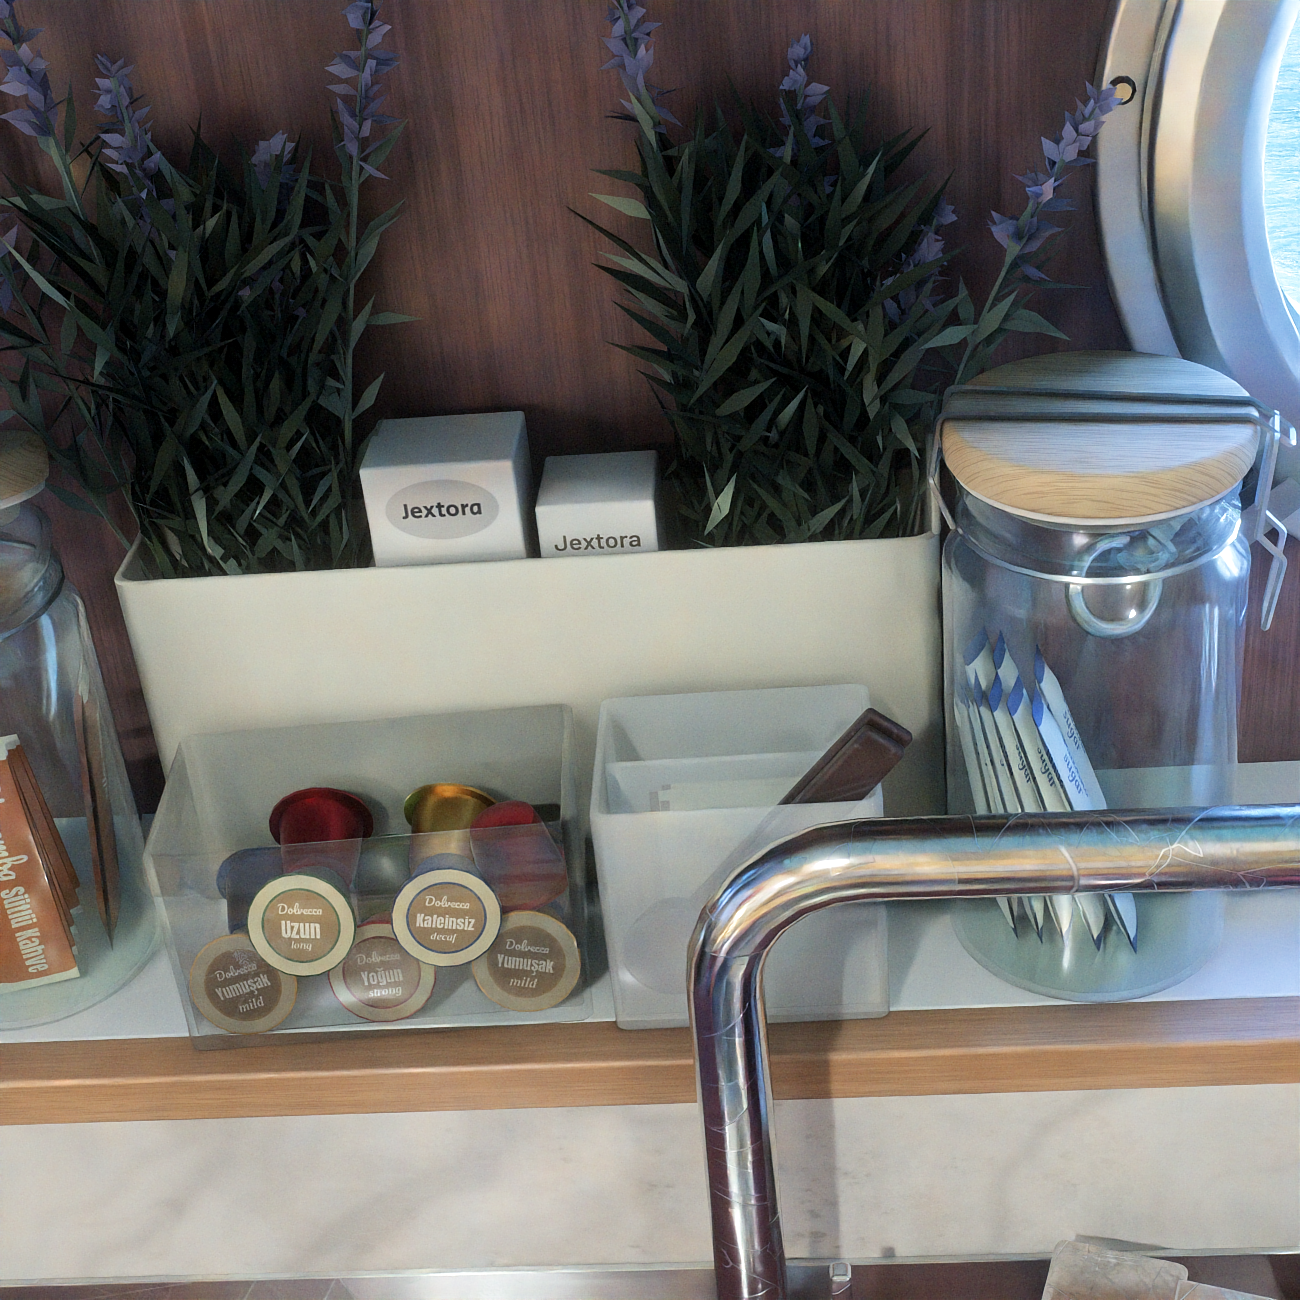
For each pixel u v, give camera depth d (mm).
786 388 668
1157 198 639
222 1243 725
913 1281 712
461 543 688
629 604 688
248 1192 711
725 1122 602
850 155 629
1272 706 768
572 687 706
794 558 676
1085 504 574
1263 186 637
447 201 682
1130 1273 660
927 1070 664
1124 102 641
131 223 639
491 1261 723
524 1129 689
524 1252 720
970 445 595
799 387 658
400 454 682
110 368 666
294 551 697
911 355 653
